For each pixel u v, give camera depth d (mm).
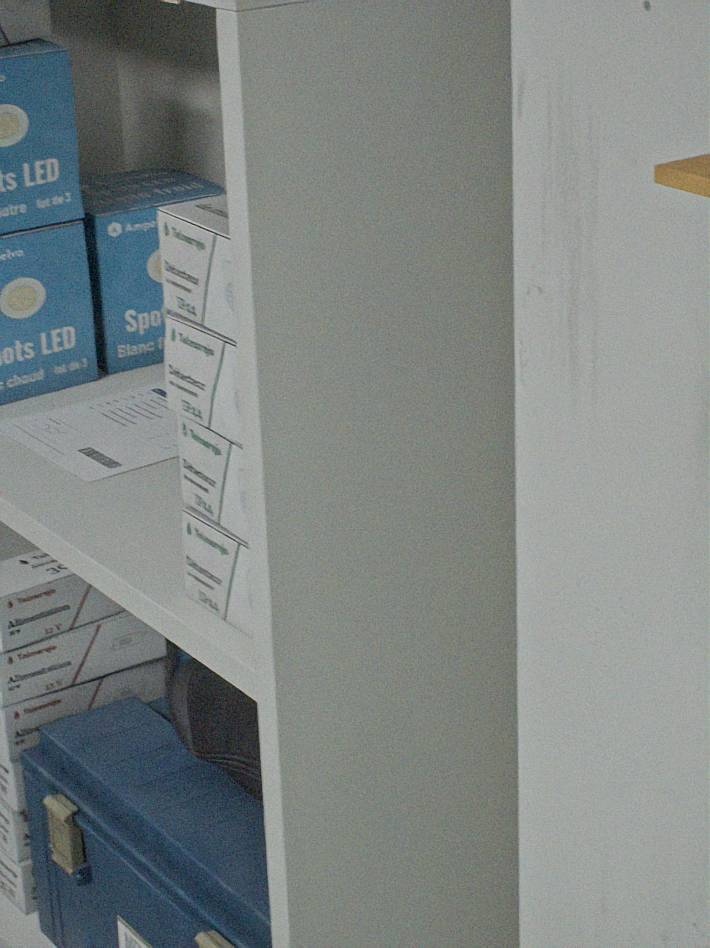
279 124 1092
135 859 1507
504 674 1301
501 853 1346
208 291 1202
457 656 1273
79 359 1686
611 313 972
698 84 888
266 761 1230
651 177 927
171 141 1819
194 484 1279
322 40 1092
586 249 976
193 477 1278
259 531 1169
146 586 1335
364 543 1206
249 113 1079
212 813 1509
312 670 1212
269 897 1406
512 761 1327
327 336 1149
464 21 1140
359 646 1227
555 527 1049
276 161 1097
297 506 1171
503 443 1245
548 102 973
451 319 1195
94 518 1440
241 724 1511
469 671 1283
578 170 967
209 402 1229
